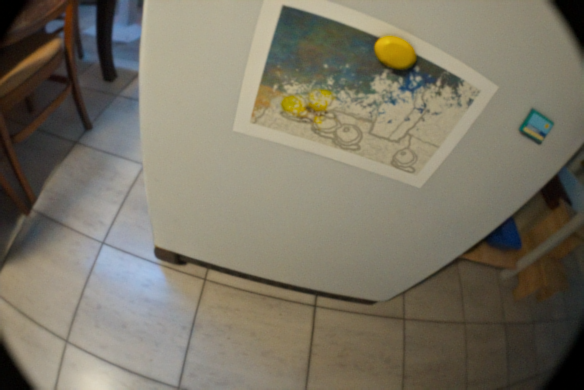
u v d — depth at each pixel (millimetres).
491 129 330
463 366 842
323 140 394
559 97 256
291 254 645
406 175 421
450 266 1143
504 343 952
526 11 193
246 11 269
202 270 831
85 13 1640
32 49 543
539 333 1043
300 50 299
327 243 592
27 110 926
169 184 511
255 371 689
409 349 849
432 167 401
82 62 1240
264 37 291
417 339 881
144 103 376
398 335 875
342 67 308
